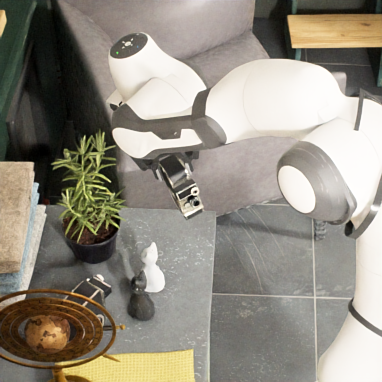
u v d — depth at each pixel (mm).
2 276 1704
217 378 2723
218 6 2962
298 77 1204
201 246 1885
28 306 1386
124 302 1789
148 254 1726
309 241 3090
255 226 3140
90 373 1674
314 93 1200
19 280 1734
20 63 2765
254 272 3002
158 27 2887
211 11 2953
